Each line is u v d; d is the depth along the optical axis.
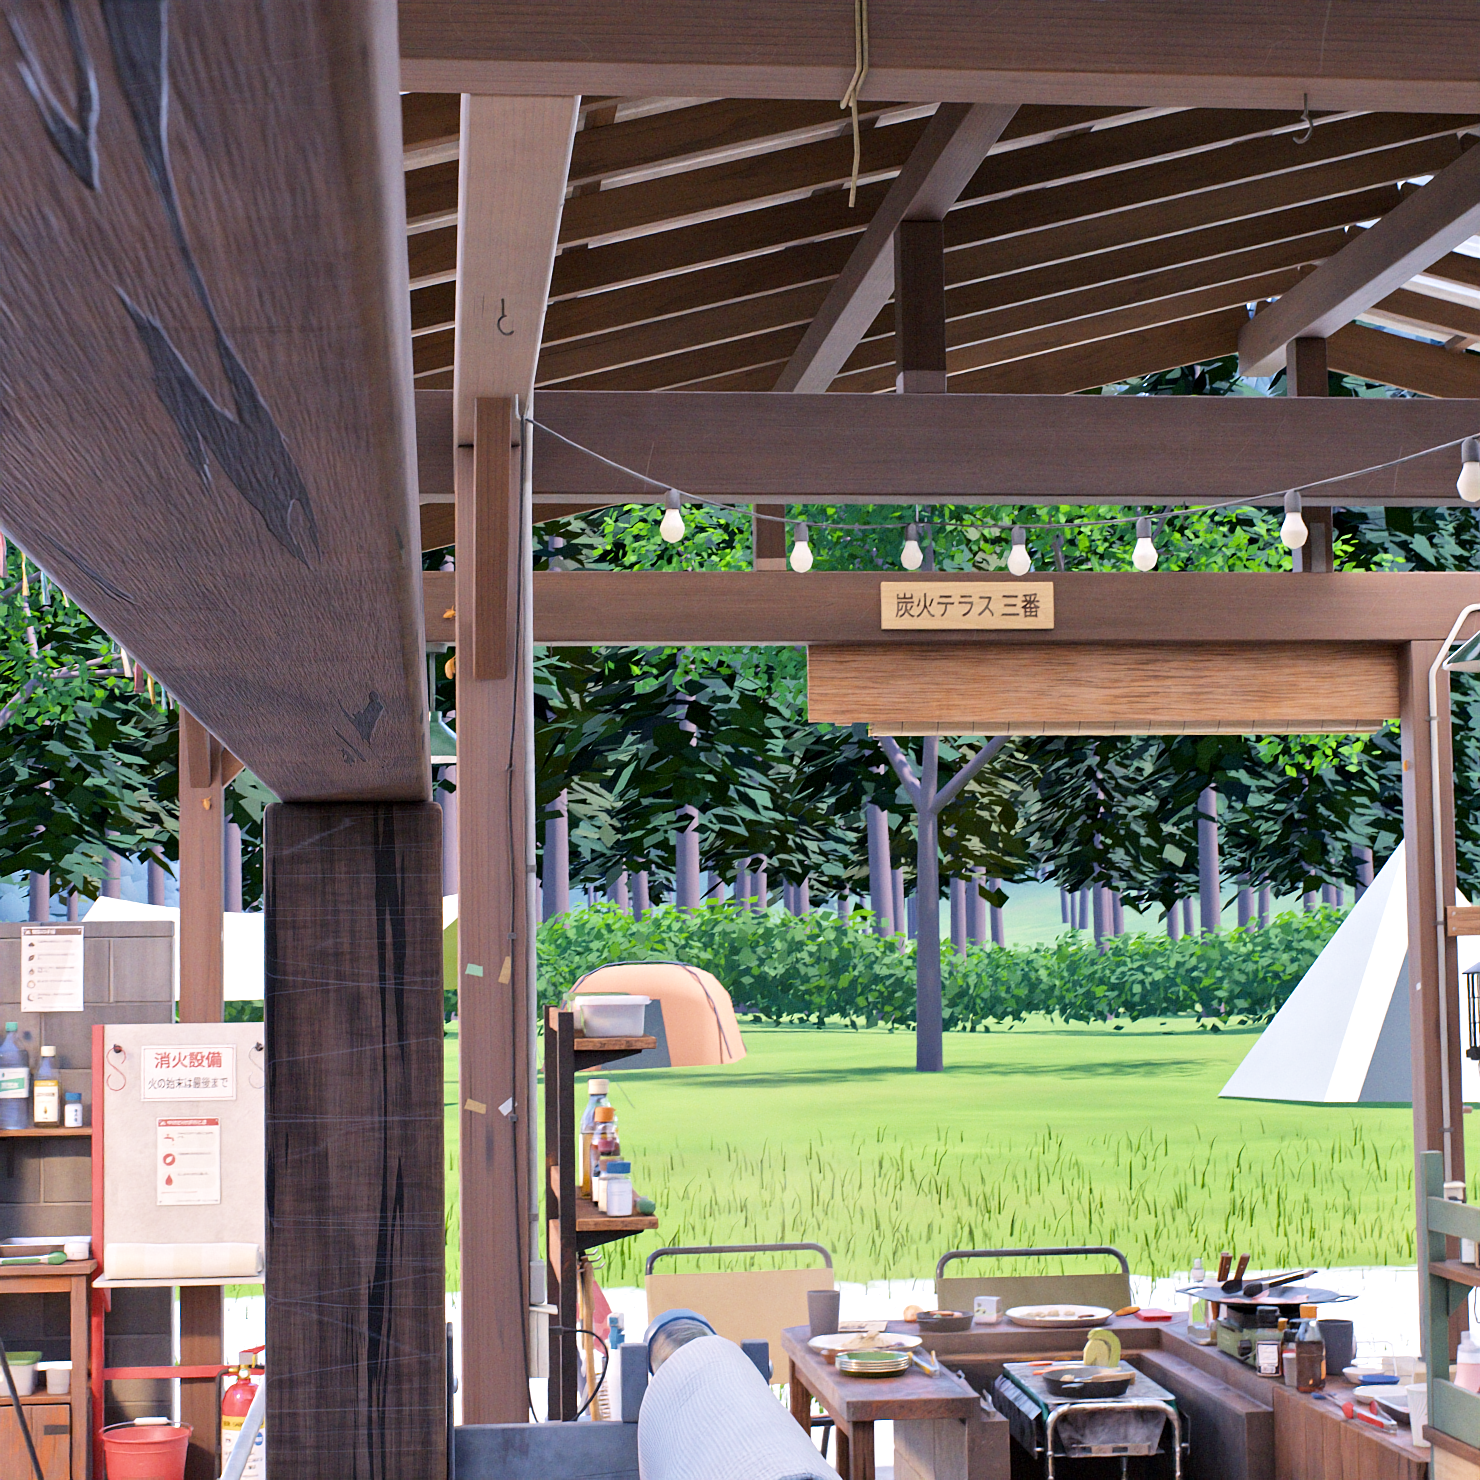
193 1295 7.835
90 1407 7.808
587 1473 1.099
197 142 0.204
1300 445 5.651
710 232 5.999
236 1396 7.626
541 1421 9.838
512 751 4.855
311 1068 1.070
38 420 0.308
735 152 5.667
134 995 8.119
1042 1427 6.460
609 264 5.970
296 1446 1.058
